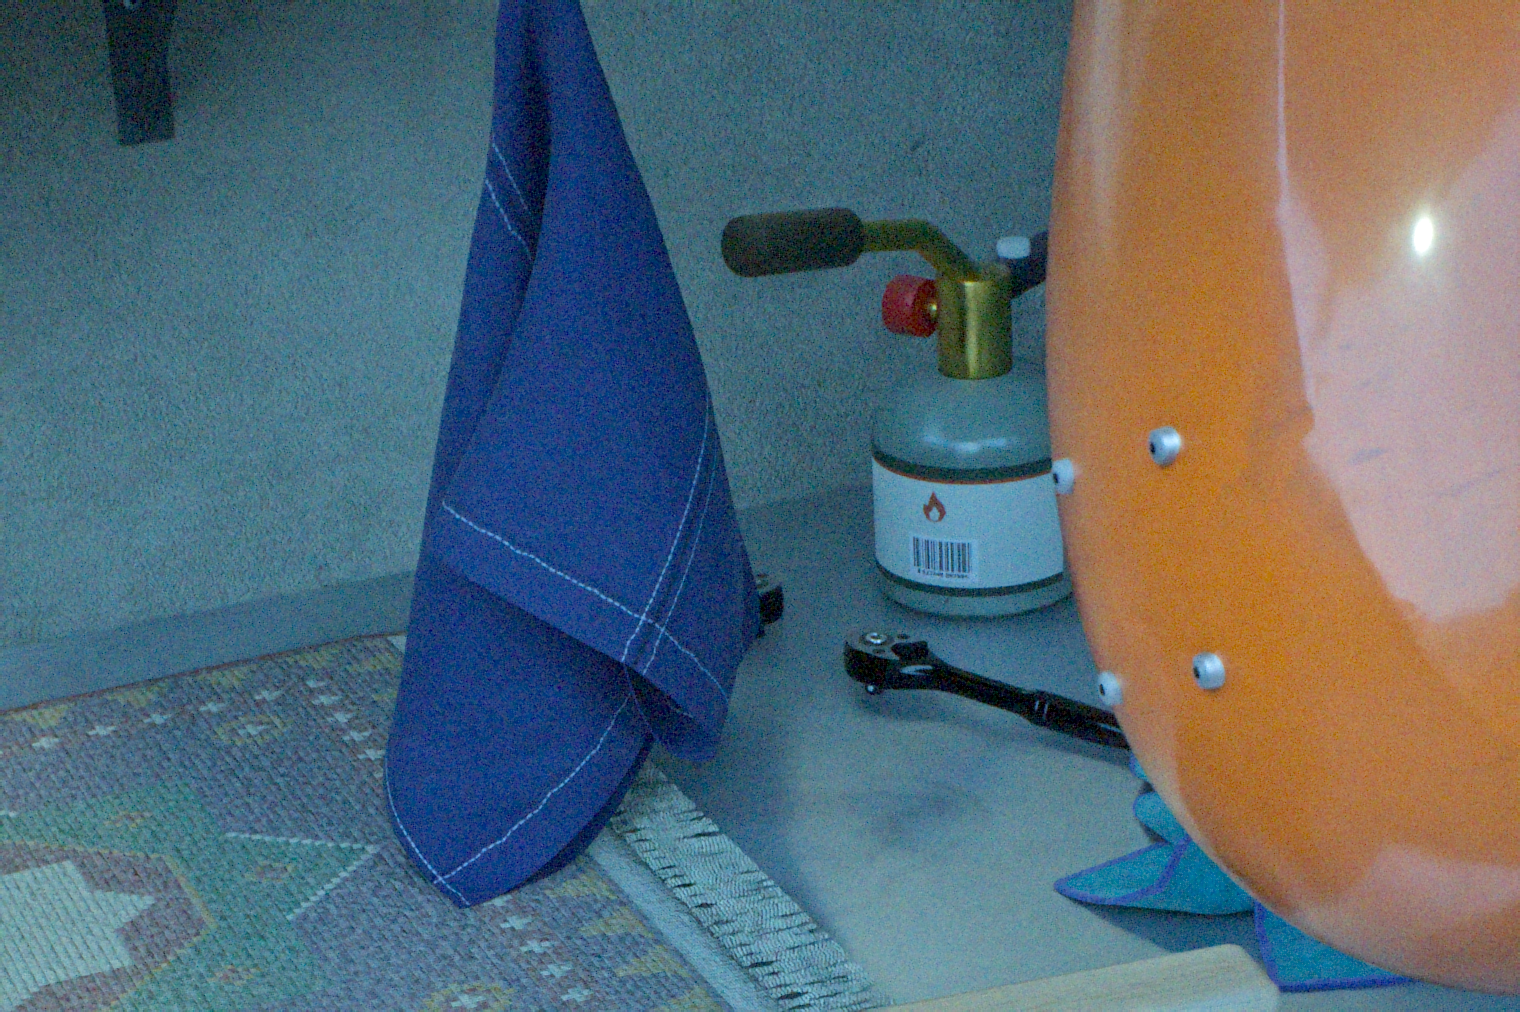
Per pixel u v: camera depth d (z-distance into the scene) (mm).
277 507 1666
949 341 1548
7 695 1570
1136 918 1322
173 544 1657
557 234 1277
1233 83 537
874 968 1301
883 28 1667
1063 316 574
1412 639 520
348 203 1617
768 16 1646
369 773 1450
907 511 1561
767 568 1642
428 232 1635
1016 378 1552
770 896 1340
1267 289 528
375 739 1479
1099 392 559
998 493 1543
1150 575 551
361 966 1305
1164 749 568
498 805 1347
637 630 1303
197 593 1671
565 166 1274
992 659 1537
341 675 1539
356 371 1651
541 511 1289
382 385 1659
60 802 1445
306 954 1316
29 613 1647
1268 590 532
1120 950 1301
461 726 1342
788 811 1419
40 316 1591
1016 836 1387
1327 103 526
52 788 1457
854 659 1497
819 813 1415
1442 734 524
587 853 1378
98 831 1419
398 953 1312
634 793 1422
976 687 1475
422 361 1660
